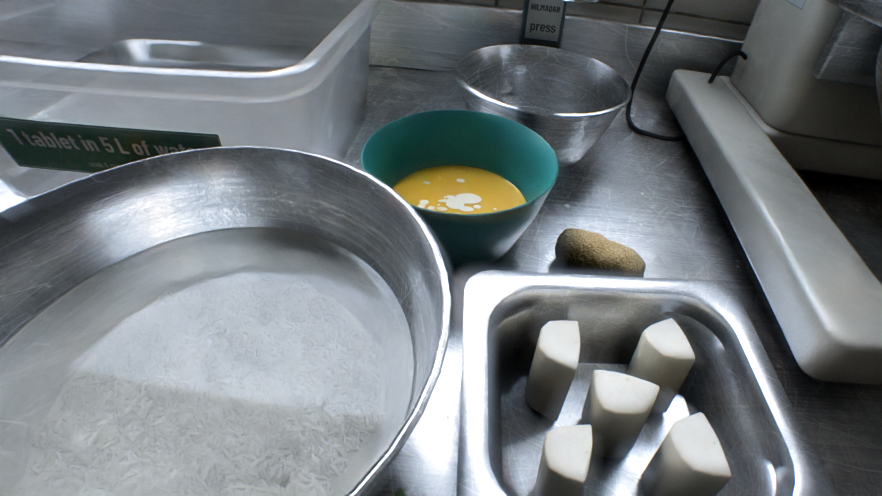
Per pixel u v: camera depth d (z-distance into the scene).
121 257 0.281
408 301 0.267
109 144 0.341
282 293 0.310
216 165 0.292
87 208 0.260
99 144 0.342
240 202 0.308
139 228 0.285
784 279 0.337
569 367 0.253
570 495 0.212
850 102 0.465
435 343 0.203
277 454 0.222
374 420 0.242
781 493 0.204
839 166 0.515
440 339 0.193
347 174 0.283
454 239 0.332
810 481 0.201
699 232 0.443
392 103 0.599
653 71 0.659
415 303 0.259
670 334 0.277
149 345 0.261
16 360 0.231
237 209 0.310
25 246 0.238
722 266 0.408
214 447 0.220
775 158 0.450
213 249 0.313
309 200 0.305
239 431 0.230
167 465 0.211
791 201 0.392
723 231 0.448
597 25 0.625
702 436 0.228
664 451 0.233
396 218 0.266
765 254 0.366
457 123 0.427
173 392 0.245
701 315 0.290
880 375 0.290
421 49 0.667
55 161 0.357
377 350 0.278
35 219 0.240
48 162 0.359
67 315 0.257
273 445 0.225
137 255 0.288
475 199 0.404
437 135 0.428
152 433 0.221
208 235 0.310
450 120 0.425
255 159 0.294
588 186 0.488
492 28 0.640
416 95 0.621
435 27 0.645
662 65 0.652
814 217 0.376
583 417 0.277
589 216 0.449
